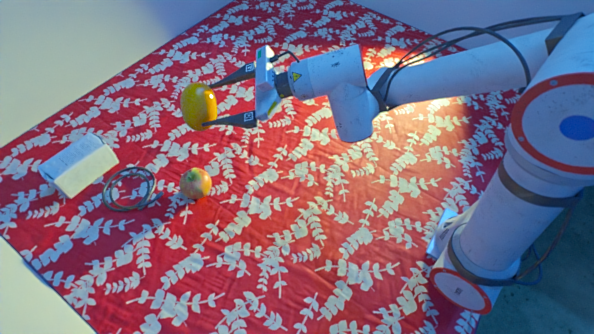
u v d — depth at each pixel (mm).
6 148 937
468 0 1224
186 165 941
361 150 1011
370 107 665
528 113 342
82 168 836
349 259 813
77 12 928
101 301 725
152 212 852
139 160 941
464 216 757
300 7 1447
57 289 733
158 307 725
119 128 1002
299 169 957
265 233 838
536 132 348
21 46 855
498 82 507
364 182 945
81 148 843
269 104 636
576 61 310
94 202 858
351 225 865
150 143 977
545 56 445
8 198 850
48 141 959
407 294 773
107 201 862
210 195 891
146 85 1114
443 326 738
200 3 1295
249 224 850
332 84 611
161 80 1133
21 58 869
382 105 673
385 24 1411
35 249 780
